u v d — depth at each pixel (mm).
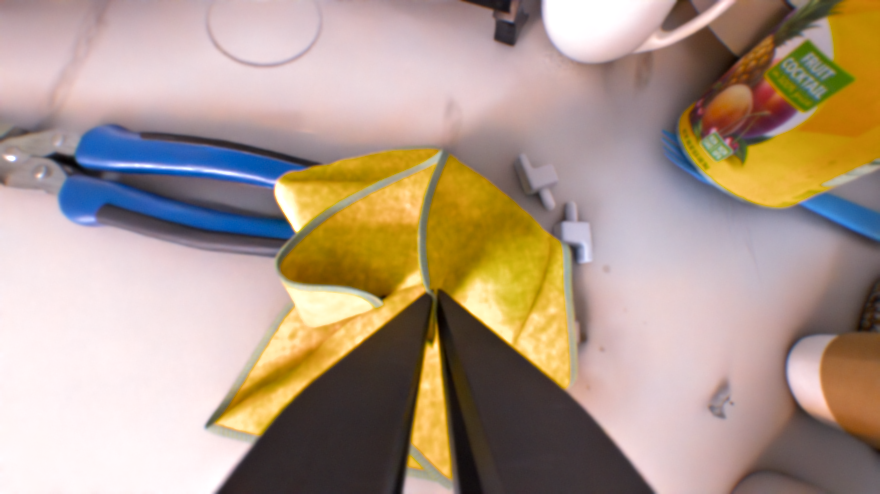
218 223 125
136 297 130
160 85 150
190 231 123
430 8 177
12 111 140
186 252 136
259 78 156
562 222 148
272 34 162
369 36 169
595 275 155
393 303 126
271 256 127
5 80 142
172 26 157
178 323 130
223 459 122
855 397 125
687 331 155
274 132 151
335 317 118
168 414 123
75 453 117
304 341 132
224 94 153
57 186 123
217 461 121
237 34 160
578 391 143
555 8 150
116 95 146
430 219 112
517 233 126
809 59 113
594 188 165
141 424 121
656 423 144
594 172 167
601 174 167
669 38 149
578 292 152
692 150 159
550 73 177
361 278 127
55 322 125
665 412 145
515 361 63
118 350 125
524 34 181
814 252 172
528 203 159
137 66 150
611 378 145
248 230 125
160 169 130
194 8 160
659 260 161
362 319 127
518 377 57
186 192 141
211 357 129
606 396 144
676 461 141
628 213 164
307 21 166
